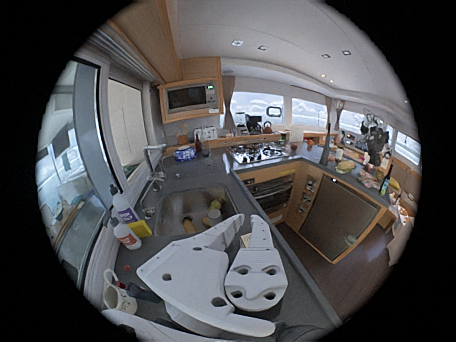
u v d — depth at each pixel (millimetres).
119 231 232
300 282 175
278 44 570
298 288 160
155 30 152
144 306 97
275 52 726
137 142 994
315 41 350
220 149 1247
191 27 347
